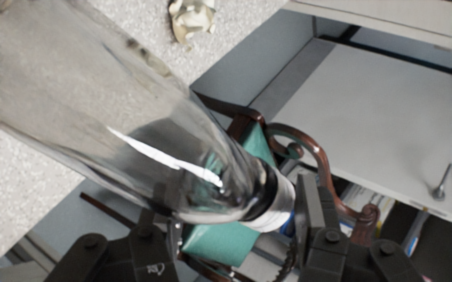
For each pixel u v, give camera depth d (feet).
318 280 0.420
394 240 7.864
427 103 6.728
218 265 5.541
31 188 1.091
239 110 5.037
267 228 0.650
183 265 7.475
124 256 0.490
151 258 0.466
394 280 0.438
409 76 7.239
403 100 6.870
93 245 0.475
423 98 6.821
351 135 6.559
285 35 7.691
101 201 5.442
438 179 5.715
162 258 0.466
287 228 7.778
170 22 1.301
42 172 1.105
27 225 1.114
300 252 0.566
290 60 8.122
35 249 1.845
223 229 4.913
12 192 1.046
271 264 7.963
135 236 0.495
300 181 0.598
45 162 1.103
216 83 6.561
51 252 1.866
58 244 5.069
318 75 7.662
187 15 1.262
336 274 0.427
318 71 7.739
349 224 7.859
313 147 4.727
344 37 9.701
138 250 0.476
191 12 1.273
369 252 0.478
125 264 0.486
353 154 6.300
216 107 5.270
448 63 8.143
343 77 7.511
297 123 6.938
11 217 1.065
